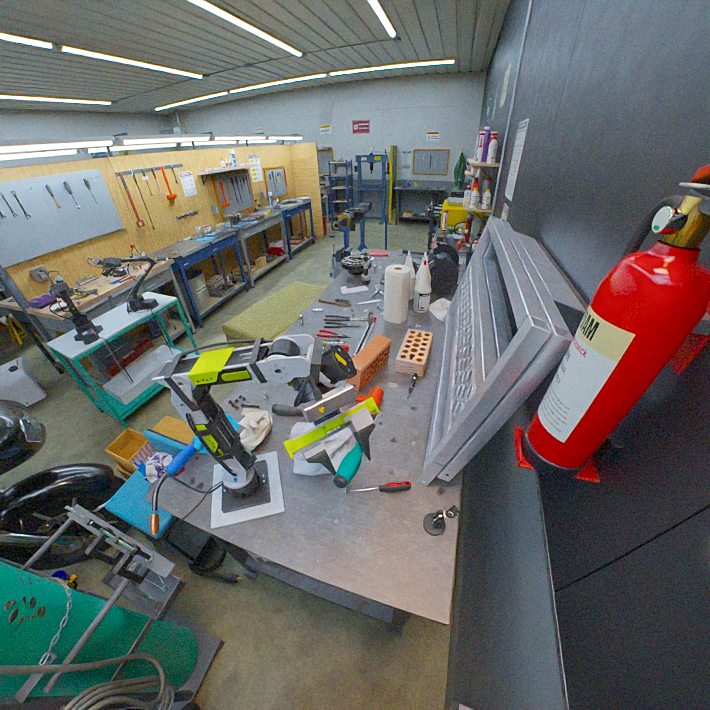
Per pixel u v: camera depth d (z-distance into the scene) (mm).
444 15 2885
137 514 1133
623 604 328
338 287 1932
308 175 5457
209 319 3543
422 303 1582
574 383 366
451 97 5499
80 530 1262
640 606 302
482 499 1184
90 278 2424
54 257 2165
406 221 7334
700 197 226
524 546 670
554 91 935
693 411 291
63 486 1120
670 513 294
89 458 1931
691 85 333
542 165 1017
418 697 982
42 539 1076
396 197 6609
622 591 335
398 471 866
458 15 2912
